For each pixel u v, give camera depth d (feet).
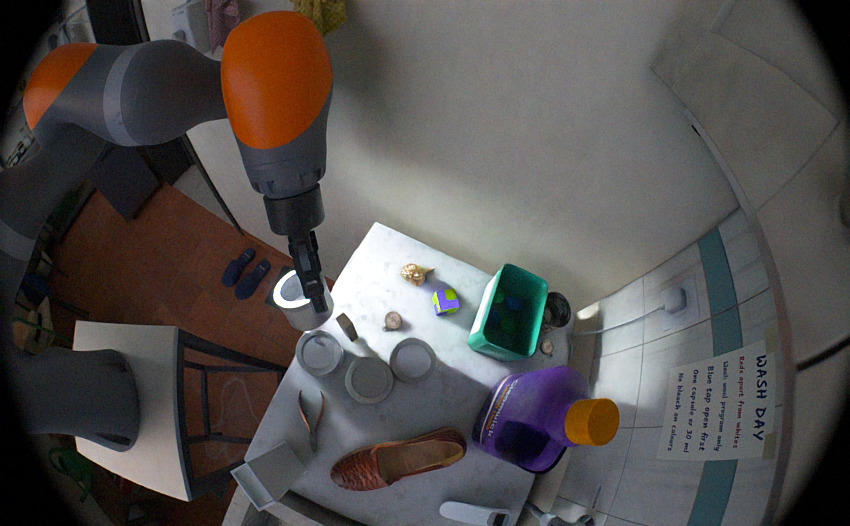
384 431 1.362
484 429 1.279
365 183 1.970
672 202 1.035
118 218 3.938
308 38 0.609
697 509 0.329
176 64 0.515
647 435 0.866
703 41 0.286
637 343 1.305
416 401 1.487
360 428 1.344
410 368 1.572
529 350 1.497
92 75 0.259
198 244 4.304
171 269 3.900
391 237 2.006
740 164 0.224
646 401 1.007
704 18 0.255
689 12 0.312
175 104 0.594
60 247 2.768
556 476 1.312
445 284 1.904
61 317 2.147
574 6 0.618
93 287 2.977
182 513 1.730
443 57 1.013
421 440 1.280
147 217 4.218
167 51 0.457
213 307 3.840
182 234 4.297
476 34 0.873
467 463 1.332
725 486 0.286
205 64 0.657
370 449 1.224
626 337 1.433
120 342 1.011
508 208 1.624
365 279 1.810
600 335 1.726
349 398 1.421
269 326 3.971
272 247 4.378
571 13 0.647
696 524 0.276
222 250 4.379
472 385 1.592
